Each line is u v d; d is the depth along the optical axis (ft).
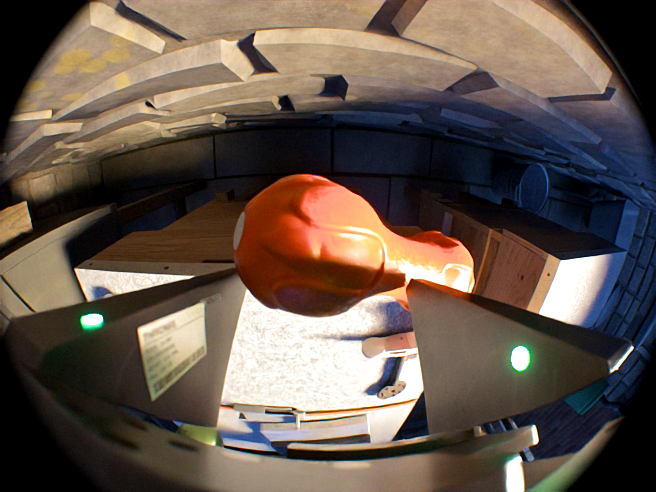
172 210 3.269
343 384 0.872
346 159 3.191
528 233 1.104
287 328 0.721
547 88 0.449
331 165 3.229
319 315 0.270
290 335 0.735
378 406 0.976
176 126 1.791
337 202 0.247
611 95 0.249
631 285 2.522
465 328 0.194
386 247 0.307
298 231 0.229
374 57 0.700
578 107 0.474
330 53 0.681
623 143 0.445
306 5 0.351
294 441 1.023
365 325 0.736
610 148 0.705
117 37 0.254
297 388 0.868
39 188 1.402
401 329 0.759
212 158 3.029
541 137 1.255
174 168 3.010
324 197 0.245
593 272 0.814
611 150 0.713
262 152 3.071
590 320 1.079
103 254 0.736
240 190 3.257
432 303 0.274
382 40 0.586
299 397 0.901
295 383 0.851
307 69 0.845
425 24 0.392
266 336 0.732
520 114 0.919
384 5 0.383
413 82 0.927
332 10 0.372
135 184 3.011
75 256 0.838
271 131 2.961
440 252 0.421
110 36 0.233
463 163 3.273
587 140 0.759
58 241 0.695
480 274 1.498
